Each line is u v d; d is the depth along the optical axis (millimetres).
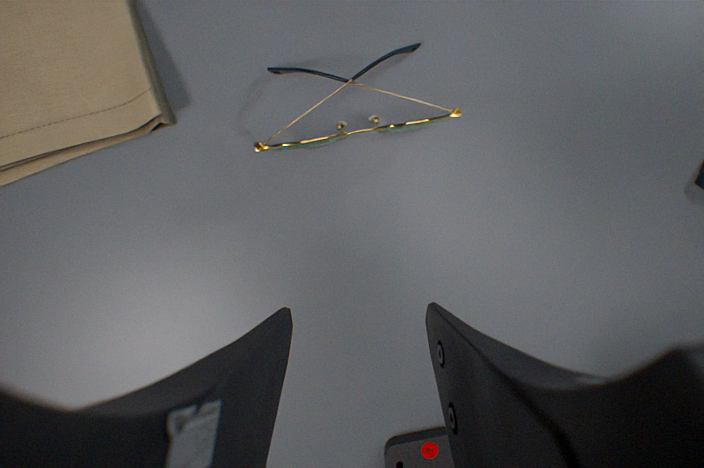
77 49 261
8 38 257
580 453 52
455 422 109
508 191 291
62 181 263
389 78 283
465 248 288
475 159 288
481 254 289
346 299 280
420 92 285
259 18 275
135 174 267
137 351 267
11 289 260
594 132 297
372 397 281
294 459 276
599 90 297
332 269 279
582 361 295
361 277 281
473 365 92
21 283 261
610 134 298
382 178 282
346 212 280
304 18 278
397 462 280
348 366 280
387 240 283
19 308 261
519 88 292
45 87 259
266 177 275
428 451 274
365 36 282
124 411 54
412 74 285
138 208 268
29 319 261
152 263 268
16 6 258
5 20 257
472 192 288
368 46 282
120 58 260
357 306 281
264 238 275
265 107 275
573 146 295
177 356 270
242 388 88
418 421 284
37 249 262
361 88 281
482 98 289
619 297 298
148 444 53
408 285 284
